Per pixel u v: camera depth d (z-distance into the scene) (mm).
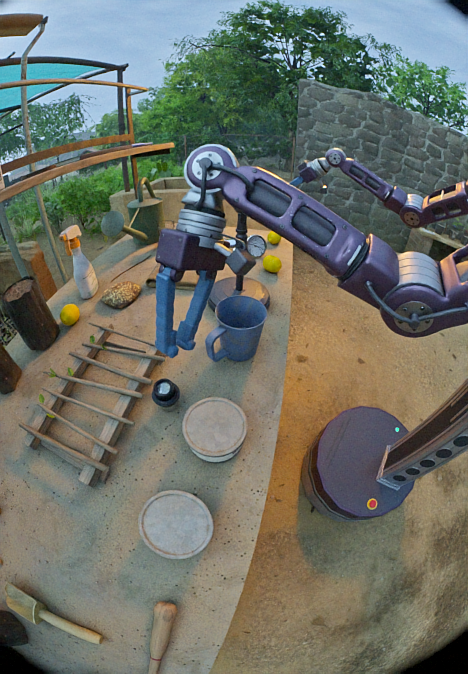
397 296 235
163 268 294
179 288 698
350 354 1538
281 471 1007
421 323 235
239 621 446
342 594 486
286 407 1270
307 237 257
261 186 258
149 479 325
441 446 451
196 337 559
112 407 420
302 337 1667
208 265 319
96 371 481
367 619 319
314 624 379
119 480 318
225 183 256
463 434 381
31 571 149
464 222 2128
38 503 256
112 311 631
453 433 405
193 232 282
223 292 629
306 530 777
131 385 419
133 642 97
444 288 202
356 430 890
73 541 223
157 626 124
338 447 842
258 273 765
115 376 474
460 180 1785
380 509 615
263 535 780
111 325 546
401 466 597
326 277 2268
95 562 204
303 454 1064
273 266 730
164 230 279
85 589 160
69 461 319
